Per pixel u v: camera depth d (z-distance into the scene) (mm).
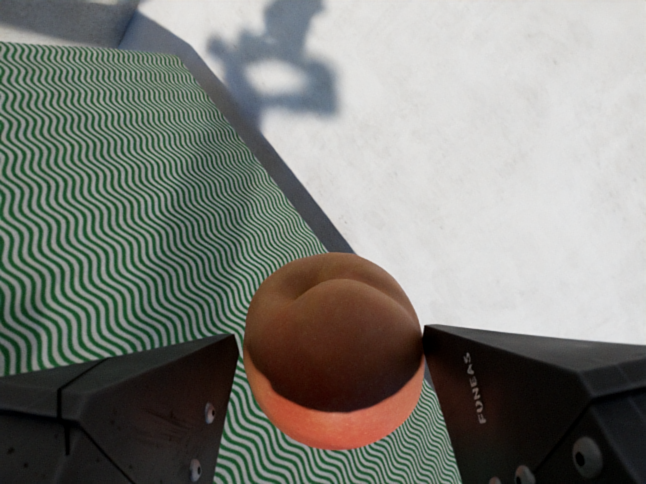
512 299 755
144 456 60
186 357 87
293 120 873
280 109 880
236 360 135
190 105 738
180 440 77
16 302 324
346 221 895
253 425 445
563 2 520
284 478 427
